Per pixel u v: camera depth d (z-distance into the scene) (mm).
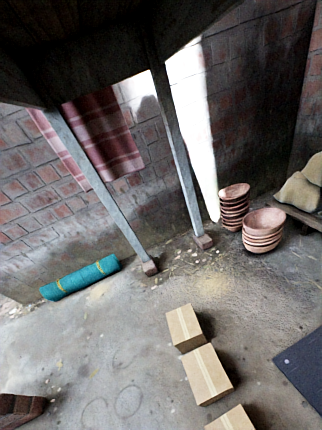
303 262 1051
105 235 1355
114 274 1459
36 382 994
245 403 693
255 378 738
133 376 875
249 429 536
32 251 1235
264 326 867
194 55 905
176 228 1555
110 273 1429
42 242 1219
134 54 668
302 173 1051
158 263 1403
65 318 1271
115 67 672
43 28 487
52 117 681
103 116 790
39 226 1149
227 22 872
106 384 884
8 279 1300
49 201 1080
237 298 1009
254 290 1014
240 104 1122
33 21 442
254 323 890
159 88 740
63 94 668
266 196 1625
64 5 430
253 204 1600
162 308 1102
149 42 650
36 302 1484
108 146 886
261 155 1402
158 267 1371
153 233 1501
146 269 1269
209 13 387
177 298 1123
